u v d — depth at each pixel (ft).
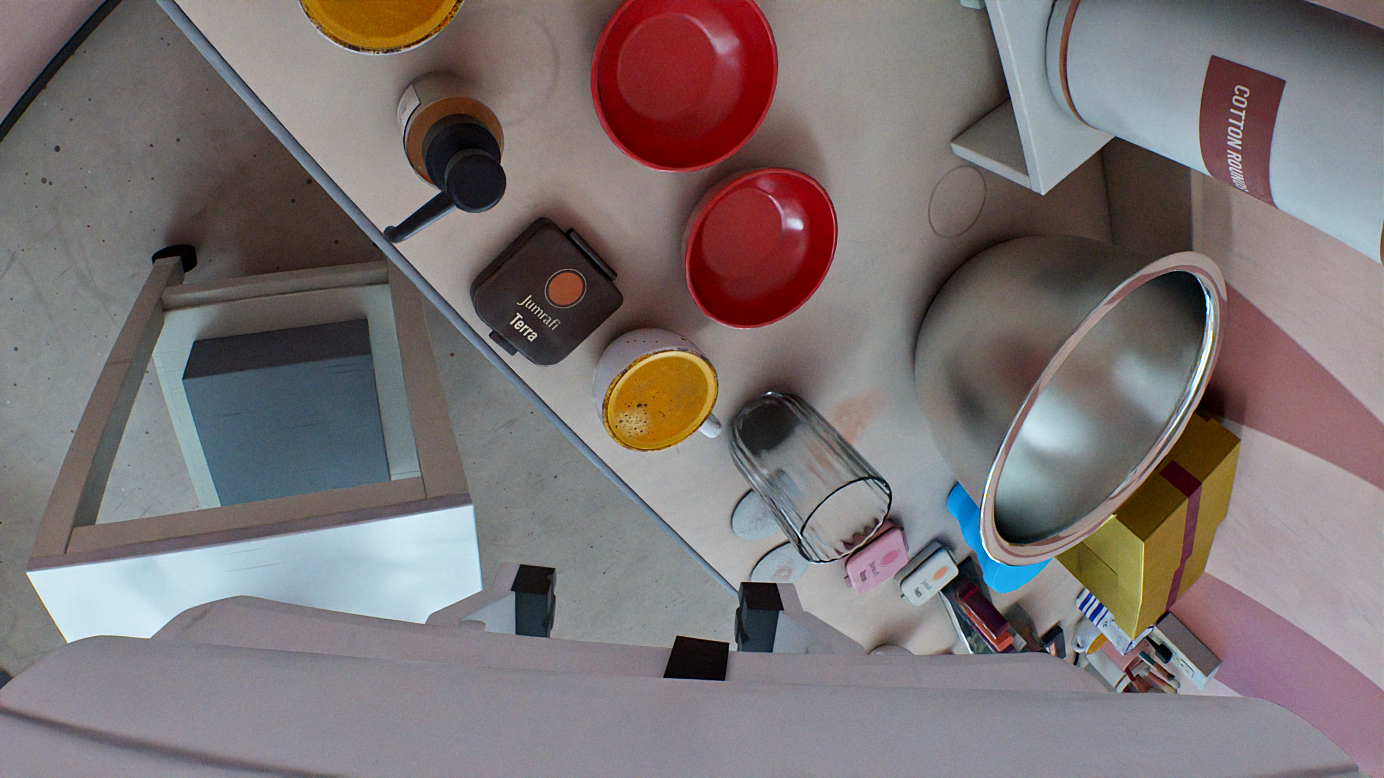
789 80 1.193
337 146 0.954
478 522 4.906
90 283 3.020
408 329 2.621
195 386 2.575
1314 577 1.810
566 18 0.994
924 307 1.627
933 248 1.541
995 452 1.310
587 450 1.440
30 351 3.003
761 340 1.477
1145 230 1.645
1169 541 1.806
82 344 3.140
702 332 1.405
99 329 3.153
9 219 2.647
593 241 1.210
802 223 1.313
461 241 1.113
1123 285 1.140
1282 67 0.694
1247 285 1.476
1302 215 0.777
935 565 2.190
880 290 1.541
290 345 2.834
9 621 3.620
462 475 1.971
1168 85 0.859
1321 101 0.654
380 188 1.014
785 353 1.523
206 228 3.188
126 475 3.607
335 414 2.917
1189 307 1.432
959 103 1.362
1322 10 0.672
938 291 1.619
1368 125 0.602
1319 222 0.751
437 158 0.758
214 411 2.663
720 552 1.786
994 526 1.380
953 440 1.445
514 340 1.183
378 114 0.956
